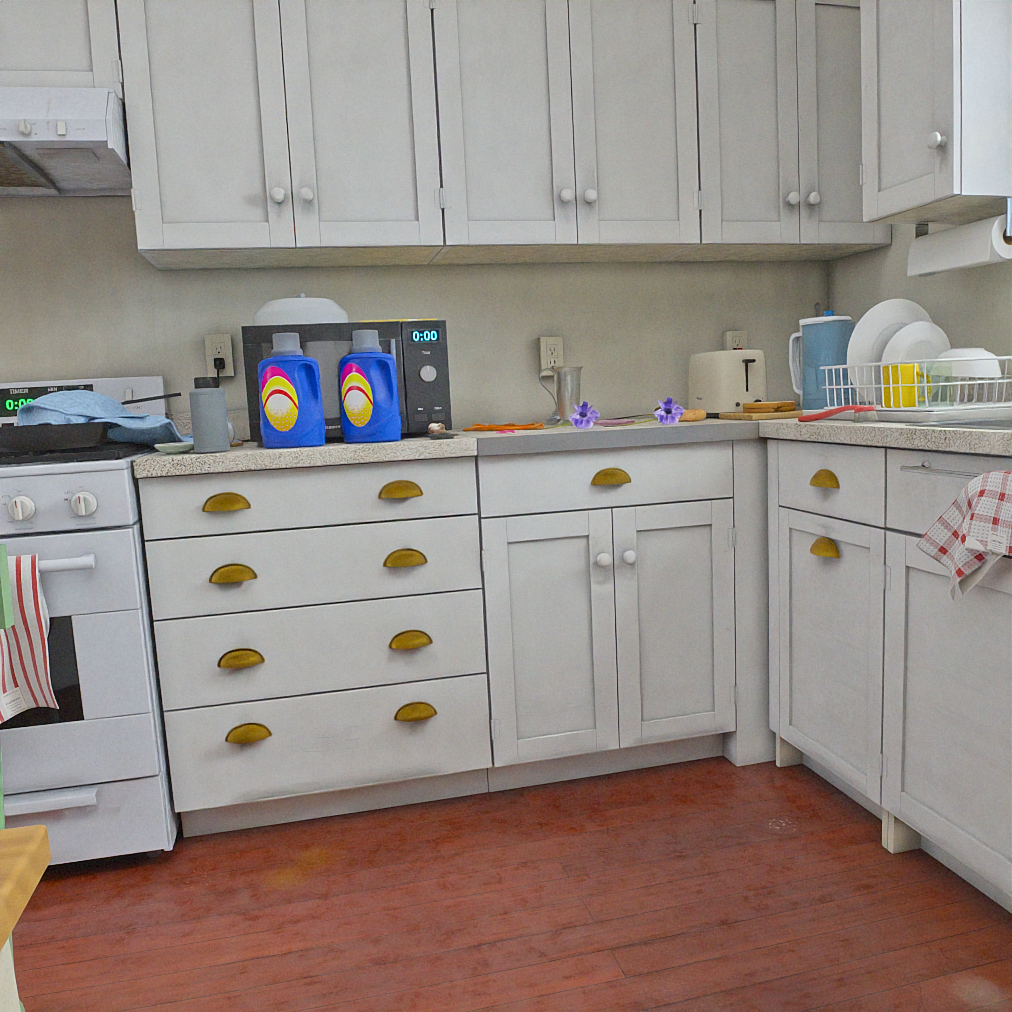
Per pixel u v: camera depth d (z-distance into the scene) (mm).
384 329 2078
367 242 2156
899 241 2475
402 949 1575
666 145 2316
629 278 2661
